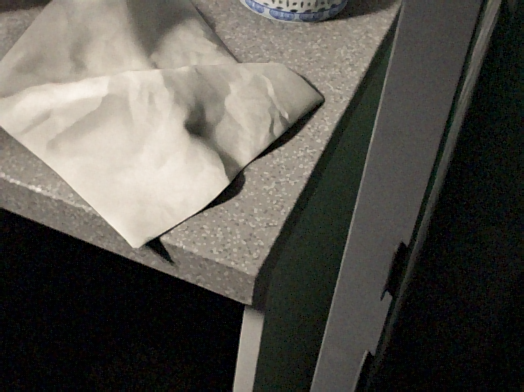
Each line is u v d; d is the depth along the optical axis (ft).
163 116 2.573
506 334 4.468
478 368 5.653
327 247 3.553
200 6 3.123
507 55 4.213
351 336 2.352
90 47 2.757
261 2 3.074
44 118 2.565
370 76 3.101
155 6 2.932
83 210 2.530
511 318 4.407
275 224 2.551
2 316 4.792
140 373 5.452
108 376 5.411
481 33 3.226
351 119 3.040
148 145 2.581
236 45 3.011
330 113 2.850
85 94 2.545
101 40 2.743
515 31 4.120
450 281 5.265
